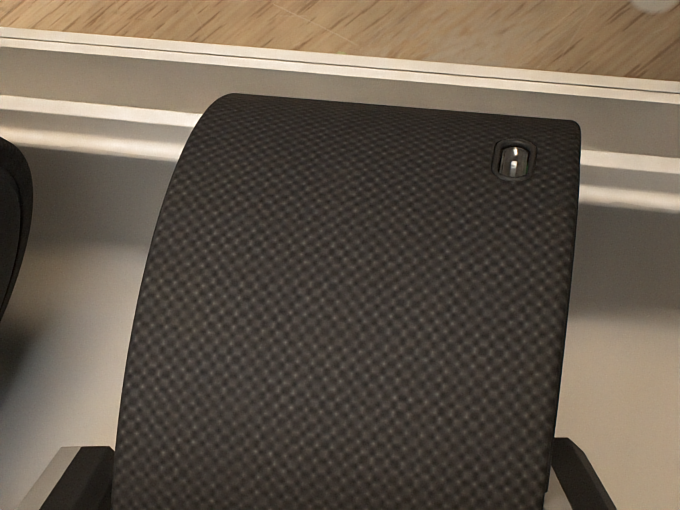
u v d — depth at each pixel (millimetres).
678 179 228
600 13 394
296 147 187
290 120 194
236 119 195
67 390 312
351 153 185
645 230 242
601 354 289
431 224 174
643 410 285
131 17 425
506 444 162
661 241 246
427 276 170
